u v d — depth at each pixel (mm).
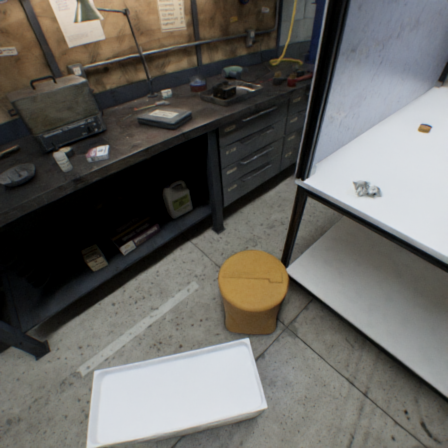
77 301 1525
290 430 1020
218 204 1693
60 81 1059
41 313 1256
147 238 1597
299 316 1393
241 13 1734
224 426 1045
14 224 1482
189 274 1637
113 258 1506
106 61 1318
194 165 1749
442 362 969
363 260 1371
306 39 2407
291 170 2459
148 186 2076
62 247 1592
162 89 1653
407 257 1367
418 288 1225
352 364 1195
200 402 643
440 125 1191
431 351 1005
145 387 674
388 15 722
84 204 1755
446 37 1256
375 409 1050
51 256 1540
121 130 1217
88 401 1128
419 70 1229
